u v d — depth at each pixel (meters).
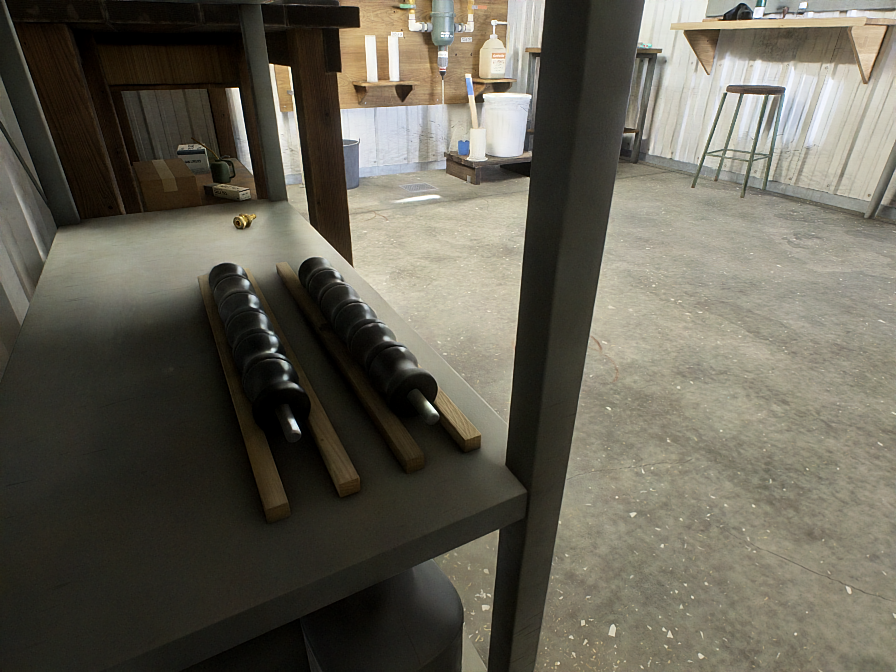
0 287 0.609
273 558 0.337
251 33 0.945
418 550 0.359
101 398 0.487
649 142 4.107
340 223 1.375
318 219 1.343
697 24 3.153
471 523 0.374
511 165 3.788
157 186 2.017
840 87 2.901
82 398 0.487
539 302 0.323
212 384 0.508
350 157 3.201
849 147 2.915
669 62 3.779
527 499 0.394
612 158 0.282
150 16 0.980
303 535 0.353
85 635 0.293
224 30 1.523
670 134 3.924
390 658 0.498
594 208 0.292
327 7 1.109
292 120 3.269
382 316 0.637
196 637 0.298
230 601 0.311
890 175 2.698
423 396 0.440
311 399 0.464
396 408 0.444
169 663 0.297
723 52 3.435
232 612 0.306
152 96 2.883
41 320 0.622
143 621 0.300
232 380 0.490
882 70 2.723
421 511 0.372
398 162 3.714
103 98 1.722
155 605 0.309
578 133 0.265
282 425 0.408
